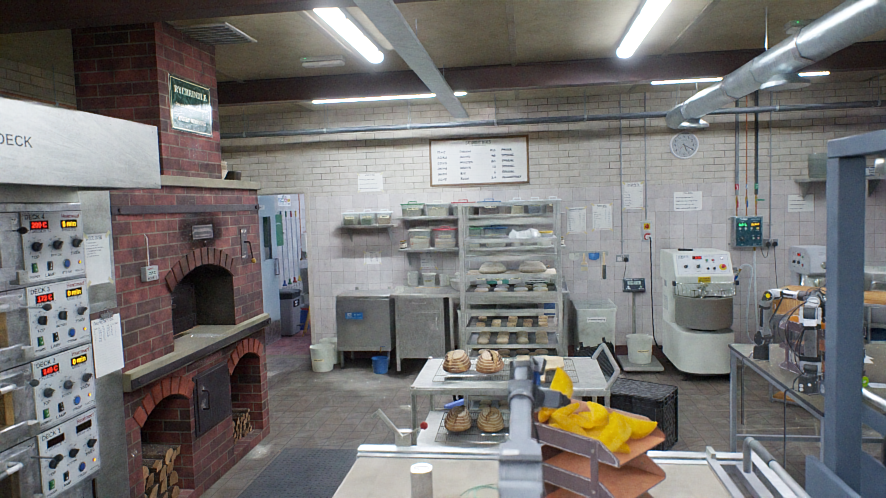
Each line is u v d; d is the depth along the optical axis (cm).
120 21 308.5
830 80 648.1
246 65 496.4
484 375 328.9
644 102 681.5
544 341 403.7
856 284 168.3
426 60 387.5
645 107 681.6
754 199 678.8
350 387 629.7
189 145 399.6
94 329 302.4
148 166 279.5
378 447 237.2
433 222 727.9
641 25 385.4
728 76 436.6
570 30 424.5
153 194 356.4
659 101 684.5
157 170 286.3
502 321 430.0
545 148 704.6
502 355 414.6
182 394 380.4
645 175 686.8
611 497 165.0
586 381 318.4
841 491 163.3
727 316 597.7
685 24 418.9
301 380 661.1
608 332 645.0
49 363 272.1
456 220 724.1
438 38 434.1
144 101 368.7
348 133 733.7
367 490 205.1
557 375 169.1
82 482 292.1
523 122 659.6
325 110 735.4
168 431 392.2
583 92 672.4
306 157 742.7
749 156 676.3
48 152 221.0
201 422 398.1
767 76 372.9
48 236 273.2
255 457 459.4
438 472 217.1
